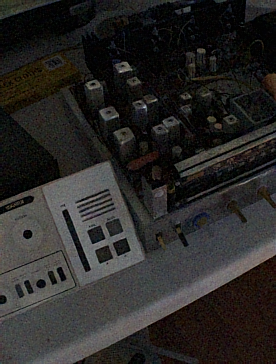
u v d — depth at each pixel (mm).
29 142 602
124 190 569
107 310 532
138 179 556
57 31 872
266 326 1253
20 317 533
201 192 555
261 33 686
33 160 583
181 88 652
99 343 530
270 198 581
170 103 649
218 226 591
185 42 734
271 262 1377
